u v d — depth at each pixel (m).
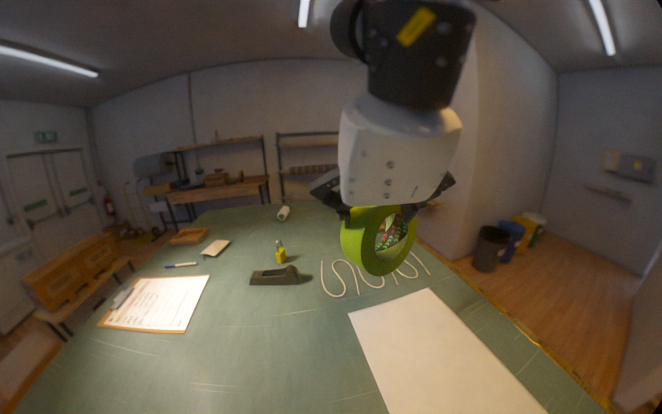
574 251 1.131
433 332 0.275
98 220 2.072
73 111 1.317
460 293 0.355
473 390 0.145
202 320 0.324
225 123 2.424
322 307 0.381
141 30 0.852
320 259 0.574
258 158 2.707
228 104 2.333
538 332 0.608
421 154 0.106
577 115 1.006
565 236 1.419
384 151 0.107
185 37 1.235
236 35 1.472
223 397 0.174
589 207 1.034
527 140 1.335
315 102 2.558
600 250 0.827
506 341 0.198
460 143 1.389
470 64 1.021
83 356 0.133
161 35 1.050
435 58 0.053
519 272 1.215
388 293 0.405
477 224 1.547
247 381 0.209
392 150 0.105
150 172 2.057
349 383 0.209
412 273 0.464
